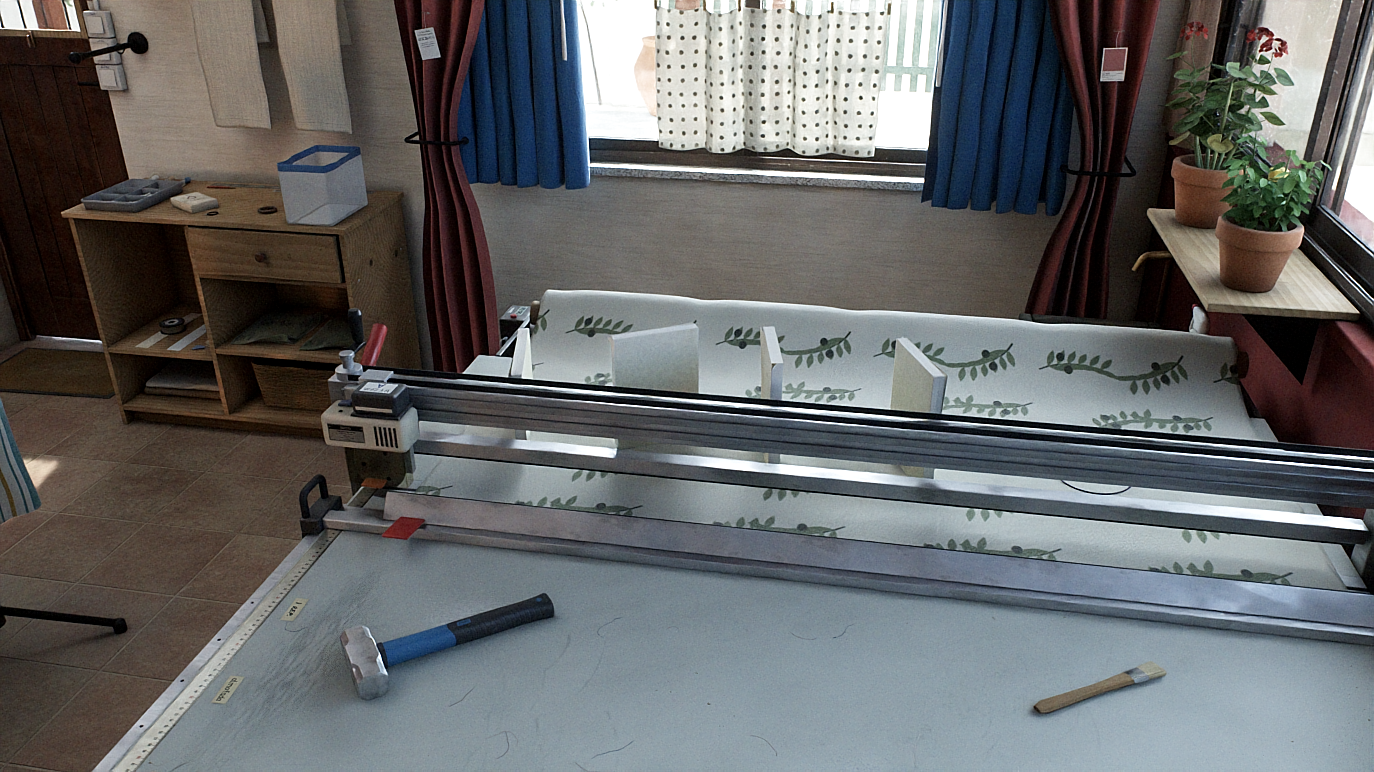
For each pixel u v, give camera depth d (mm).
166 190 3568
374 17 3448
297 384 3678
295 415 3696
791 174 3405
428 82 3233
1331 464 1479
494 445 1738
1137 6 2821
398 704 1308
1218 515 1553
